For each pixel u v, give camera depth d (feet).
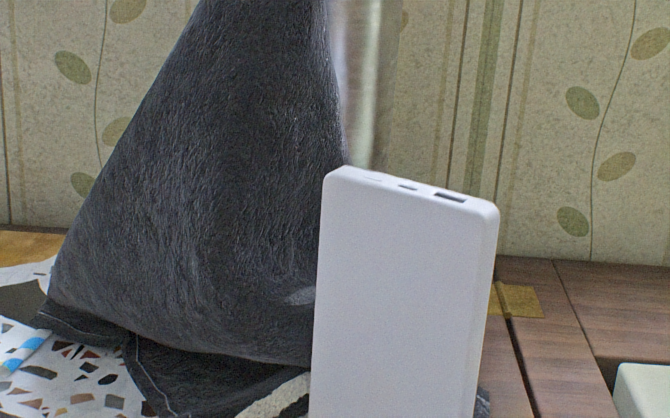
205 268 1.366
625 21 2.026
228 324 1.388
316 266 1.481
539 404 1.623
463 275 1.185
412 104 2.108
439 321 1.224
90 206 1.520
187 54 1.400
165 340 1.516
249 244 1.379
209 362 1.639
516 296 2.005
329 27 1.607
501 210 2.197
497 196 2.184
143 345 1.670
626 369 1.737
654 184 2.161
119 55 2.087
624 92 2.084
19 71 2.108
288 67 1.354
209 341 1.438
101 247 1.521
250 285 1.371
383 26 1.646
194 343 1.467
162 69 1.436
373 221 1.235
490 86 2.088
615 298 2.033
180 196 1.396
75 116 2.143
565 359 1.773
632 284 2.106
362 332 1.298
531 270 2.142
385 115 1.731
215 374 1.613
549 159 2.147
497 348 1.795
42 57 2.094
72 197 2.217
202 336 1.441
